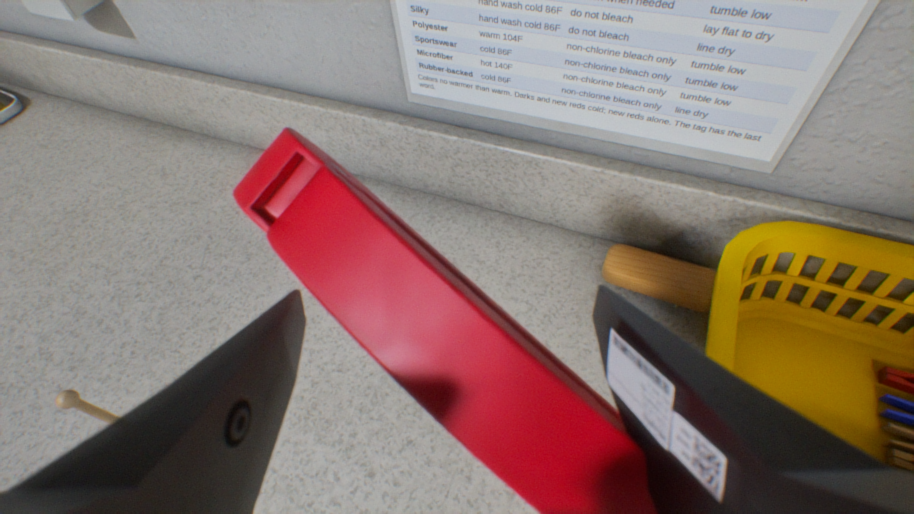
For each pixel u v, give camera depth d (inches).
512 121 16.63
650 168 15.79
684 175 15.47
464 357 3.88
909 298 13.81
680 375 3.24
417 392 3.92
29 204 22.66
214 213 21.25
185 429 2.79
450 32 14.88
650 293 16.04
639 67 13.33
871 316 15.79
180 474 2.76
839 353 14.99
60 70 25.50
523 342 4.09
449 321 3.93
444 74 16.23
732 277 13.09
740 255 13.49
